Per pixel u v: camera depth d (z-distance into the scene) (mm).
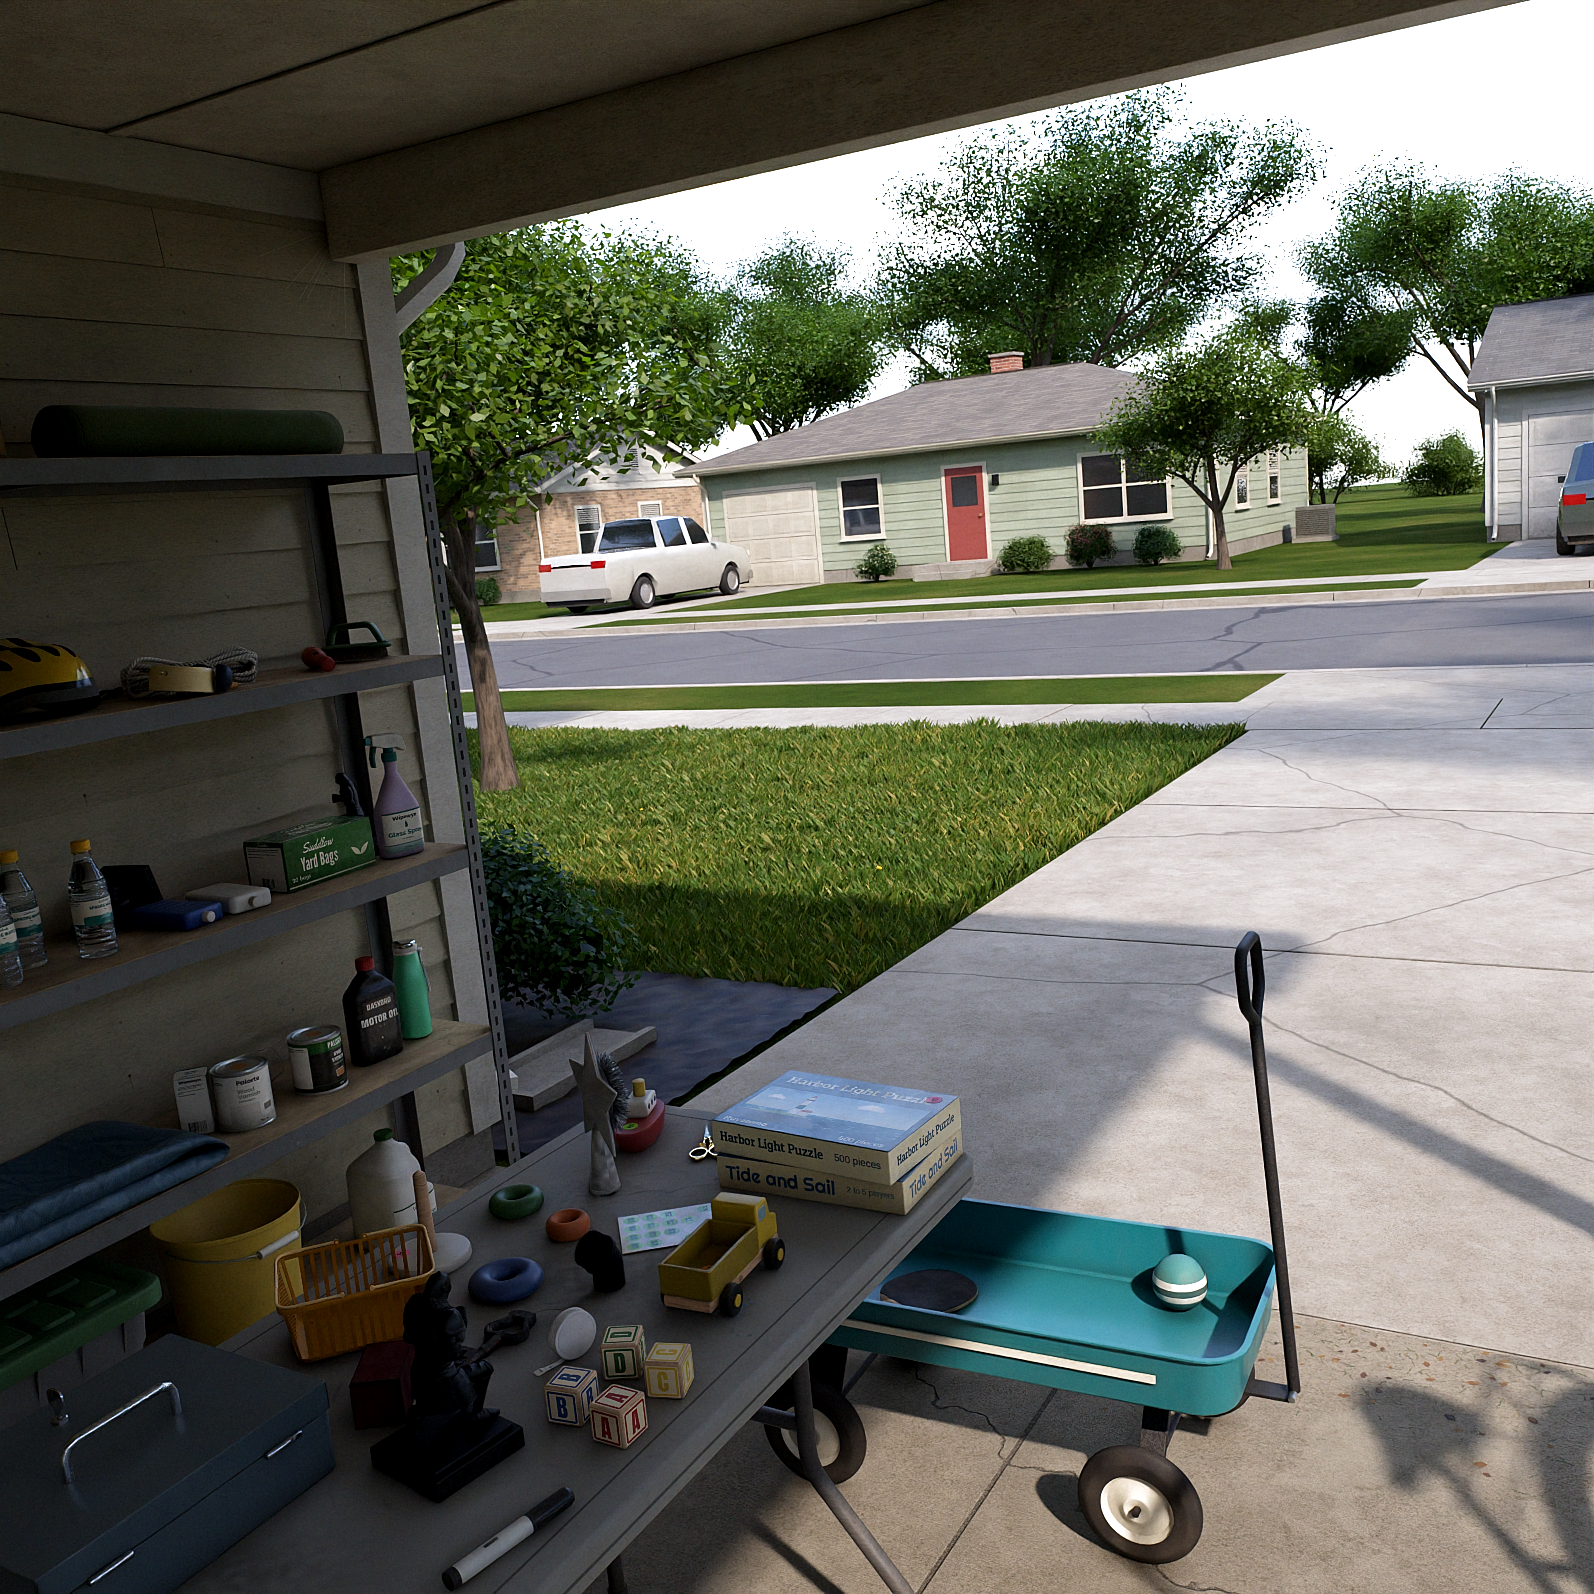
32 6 2248
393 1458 1422
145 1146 2763
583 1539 1316
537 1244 1874
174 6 2299
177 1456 1333
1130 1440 2582
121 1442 1362
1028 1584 2262
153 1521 1274
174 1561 1293
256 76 2663
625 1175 2052
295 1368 1636
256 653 2944
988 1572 2295
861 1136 1890
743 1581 2322
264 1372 1458
